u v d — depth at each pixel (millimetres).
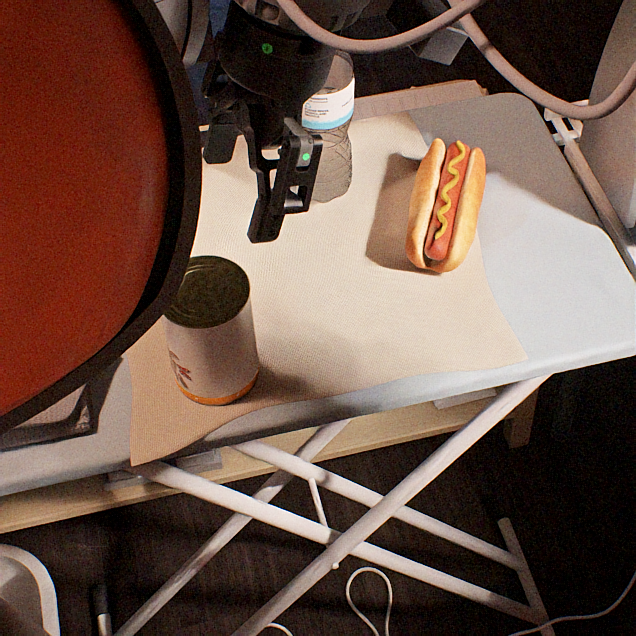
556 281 1038
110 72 219
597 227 1080
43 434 928
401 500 1291
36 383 220
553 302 1022
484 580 1825
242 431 943
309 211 1101
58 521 1910
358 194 1115
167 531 1894
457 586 1574
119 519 1910
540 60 2673
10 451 932
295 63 723
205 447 945
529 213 1094
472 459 1972
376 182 1125
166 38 239
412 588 1819
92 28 218
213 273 908
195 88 2634
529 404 1881
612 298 1023
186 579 1615
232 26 725
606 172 1075
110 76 219
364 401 958
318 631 1775
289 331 1006
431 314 1015
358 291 1034
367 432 1868
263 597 1814
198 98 2610
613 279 1038
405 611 1794
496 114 1188
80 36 213
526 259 1056
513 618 1782
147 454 926
